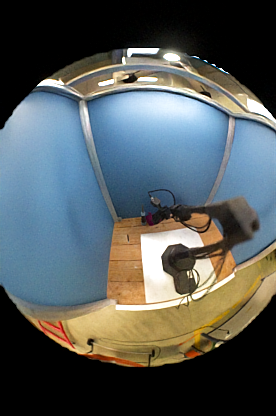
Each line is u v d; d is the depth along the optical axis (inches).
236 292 14.30
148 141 13.33
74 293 5.28
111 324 15.18
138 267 16.47
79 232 9.95
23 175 2.52
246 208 3.61
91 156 13.21
